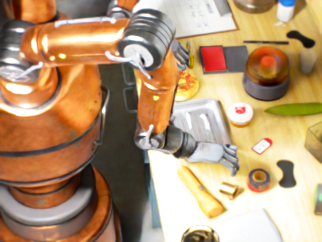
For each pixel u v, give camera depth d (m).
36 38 1.529
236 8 2.386
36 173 1.929
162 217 1.858
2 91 1.728
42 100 1.726
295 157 1.979
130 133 3.161
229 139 1.991
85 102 1.845
